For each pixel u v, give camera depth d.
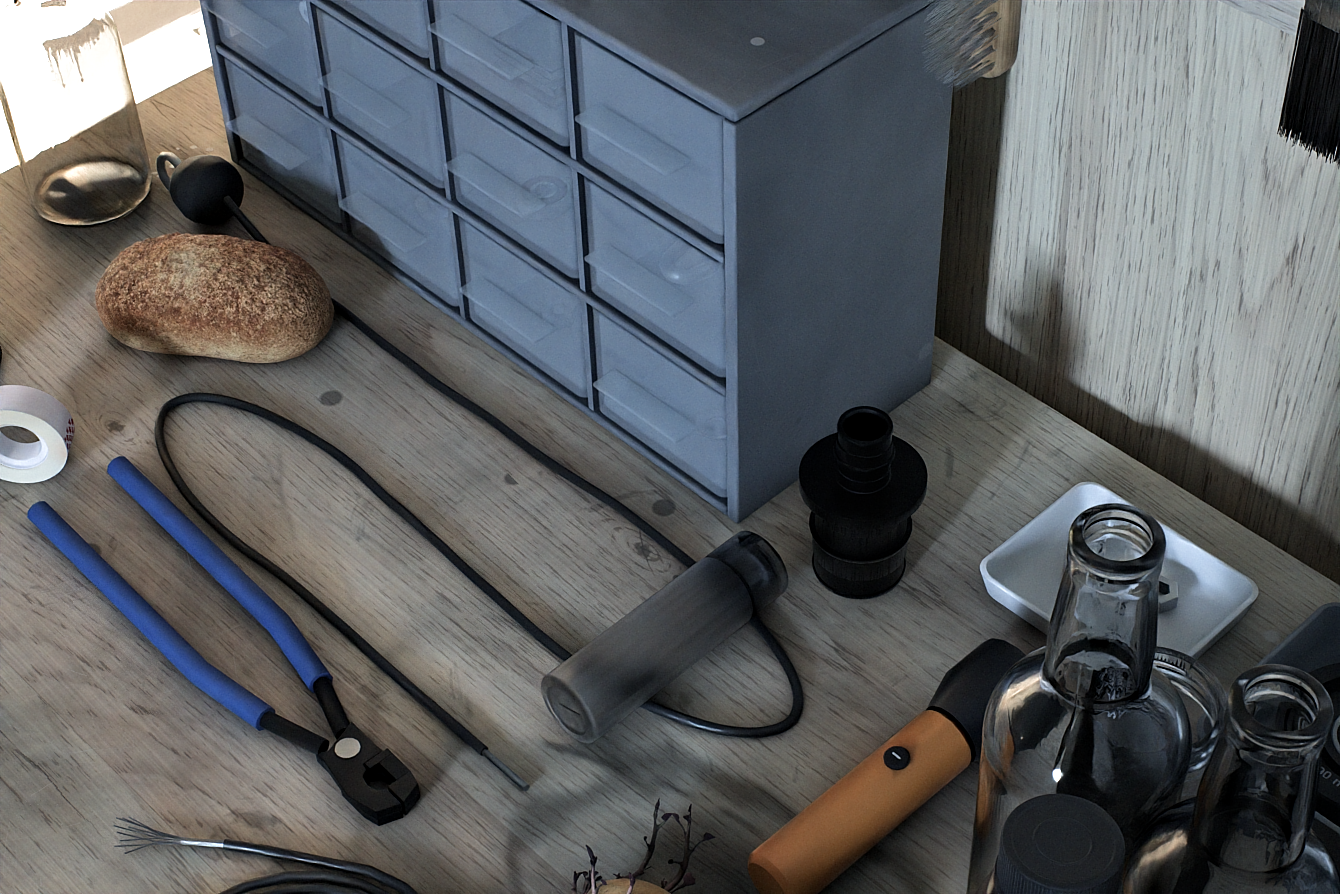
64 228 1.343
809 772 1.042
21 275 1.313
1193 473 1.202
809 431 1.159
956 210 1.235
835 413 1.169
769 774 1.041
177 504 1.176
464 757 1.053
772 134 1.002
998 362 1.277
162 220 1.346
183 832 1.027
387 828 1.025
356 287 1.297
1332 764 1.010
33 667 1.099
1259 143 1.048
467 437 1.206
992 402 1.215
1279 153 1.042
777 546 1.144
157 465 1.197
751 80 0.988
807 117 1.014
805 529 1.152
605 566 1.137
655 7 1.031
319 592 1.129
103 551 1.154
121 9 2.941
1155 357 1.177
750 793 1.034
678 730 1.061
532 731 1.063
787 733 1.058
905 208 1.115
